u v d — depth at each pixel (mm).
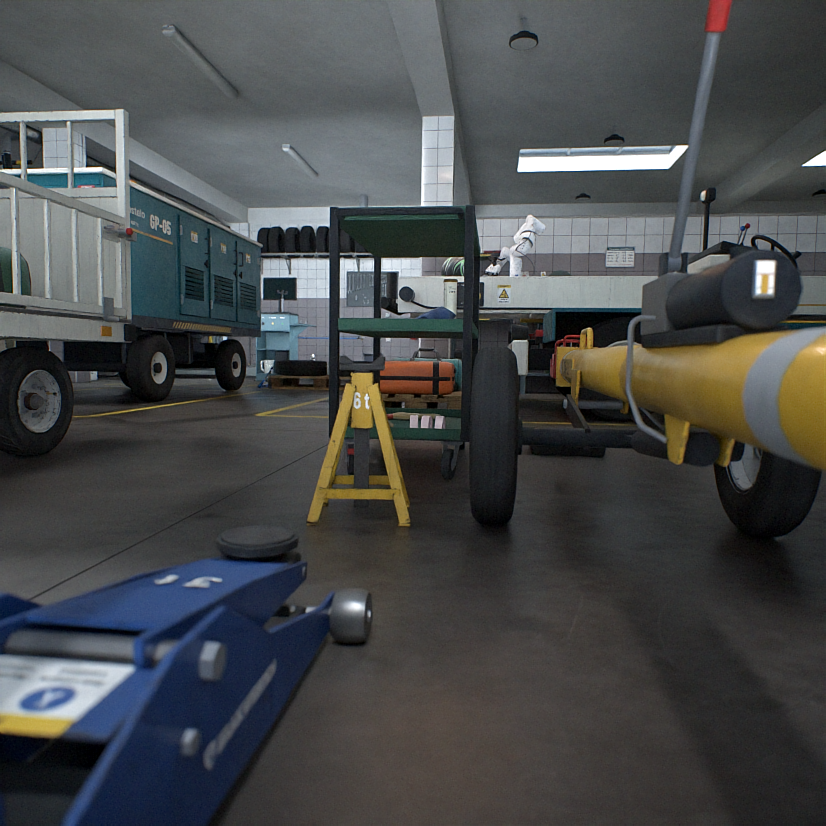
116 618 551
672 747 680
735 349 722
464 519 1620
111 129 9106
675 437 980
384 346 14001
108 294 2912
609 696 781
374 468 2332
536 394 7163
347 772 632
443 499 1843
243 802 588
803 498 1332
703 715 742
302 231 13400
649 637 948
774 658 887
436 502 1804
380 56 6866
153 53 6872
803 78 7254
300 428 3556
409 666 849
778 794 609
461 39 6473
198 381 9204
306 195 12920
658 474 2293
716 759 661
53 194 2396
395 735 695
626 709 753
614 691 793
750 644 930
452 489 1984
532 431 1560
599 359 1597
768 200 12791
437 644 915
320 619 867
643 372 1087
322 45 6641
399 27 5599
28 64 7179
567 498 1880
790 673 845
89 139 8678
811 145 8505
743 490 1510
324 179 11720
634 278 4924
